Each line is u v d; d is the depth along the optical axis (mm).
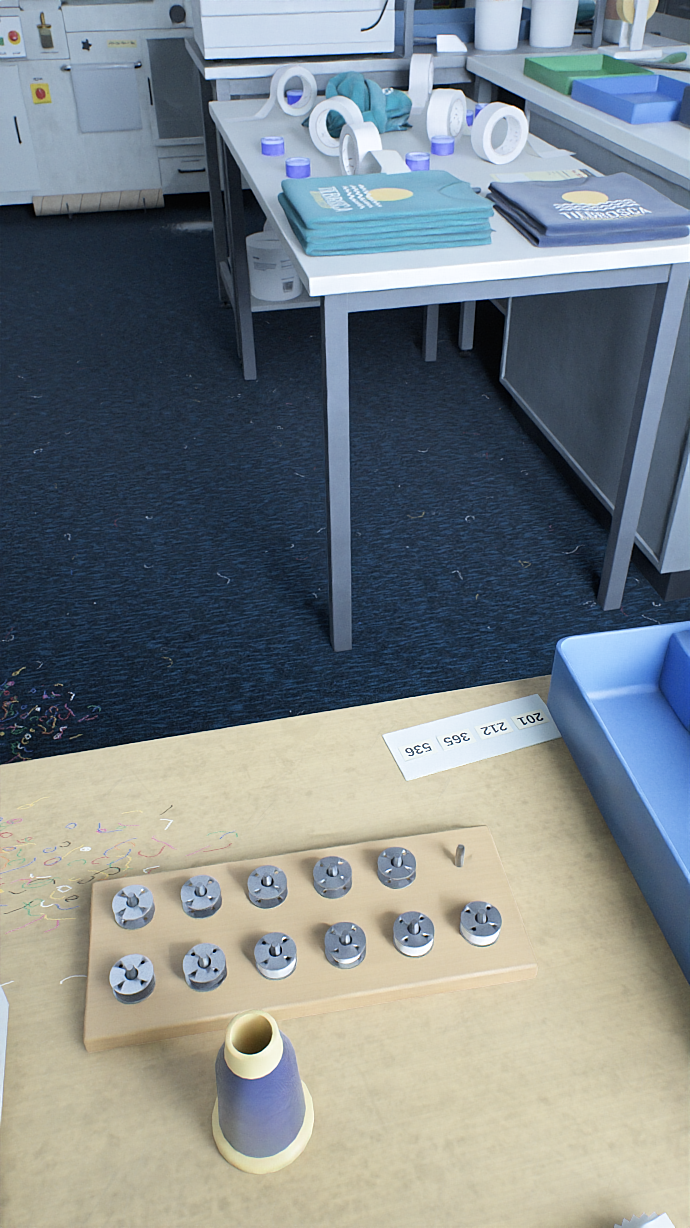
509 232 1697
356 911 480
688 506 1994
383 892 489
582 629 2100
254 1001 442
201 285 3910
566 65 2537
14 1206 387
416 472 2663
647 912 491
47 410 3001
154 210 4799
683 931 452
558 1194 388
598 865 515
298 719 607
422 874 497
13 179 4470
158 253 4249
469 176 2014
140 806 551
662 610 2151
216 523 2464
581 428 2402
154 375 3205
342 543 1879
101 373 3222
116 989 438
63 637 2098
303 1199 387
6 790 562
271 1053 363
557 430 2549
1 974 468
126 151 4513
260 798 555
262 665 2016
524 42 3010
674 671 596
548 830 534
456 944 464
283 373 3207
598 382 2274
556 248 1621
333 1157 400
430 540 2389
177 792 559
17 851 527
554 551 2344
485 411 2962
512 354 2788
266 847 527
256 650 2055
